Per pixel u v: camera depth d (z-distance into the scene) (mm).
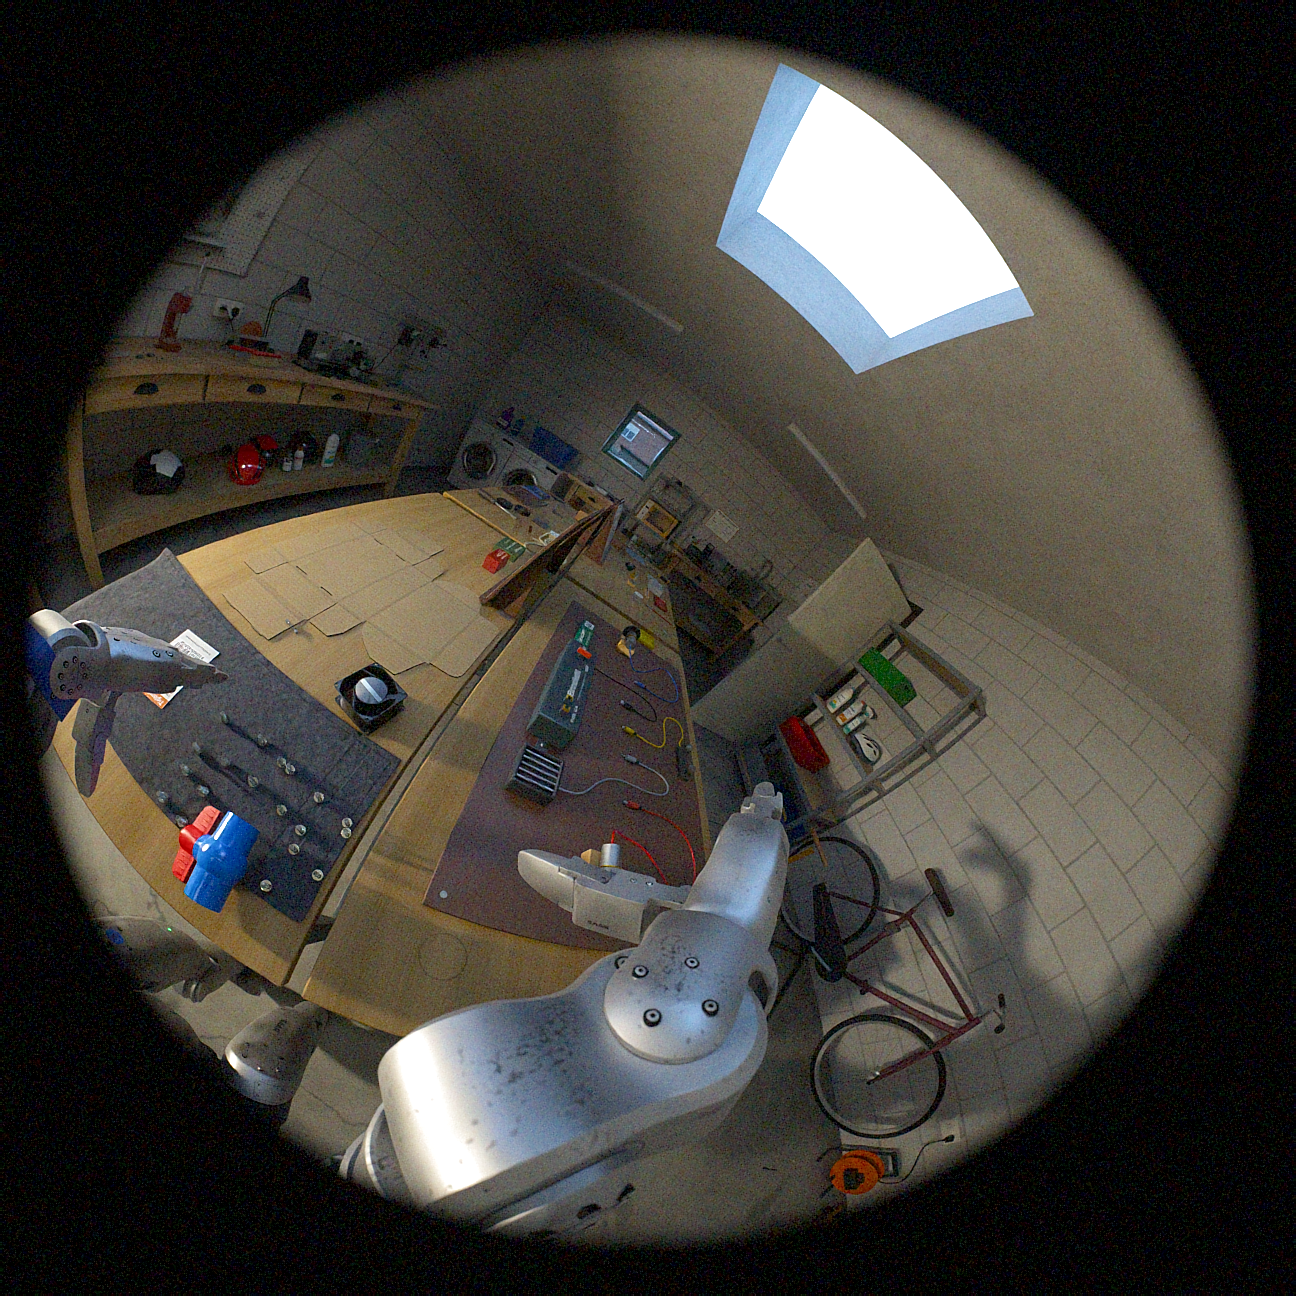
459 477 2845
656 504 3232
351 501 1565
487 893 269
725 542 3794
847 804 1708
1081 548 506
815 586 3163
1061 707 760
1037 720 871
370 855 219
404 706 379
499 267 1351
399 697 353
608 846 374
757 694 2441
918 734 1276
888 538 2335
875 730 1846
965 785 1101
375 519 598
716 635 4401
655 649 1161
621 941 308
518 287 1715
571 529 595
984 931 560
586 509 2065
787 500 3475
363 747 294
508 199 688
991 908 606
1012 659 1138
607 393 2881
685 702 1000
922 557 2008
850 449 1700
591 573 1319
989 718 1149
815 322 911
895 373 826
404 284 909
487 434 2621
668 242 832
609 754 592
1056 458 419
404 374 1584
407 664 430
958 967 536
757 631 3918
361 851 591
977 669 1344
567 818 424
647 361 2676
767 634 3694
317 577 382
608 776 545
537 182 534
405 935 181
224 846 89
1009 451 610
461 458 2737
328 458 1208
